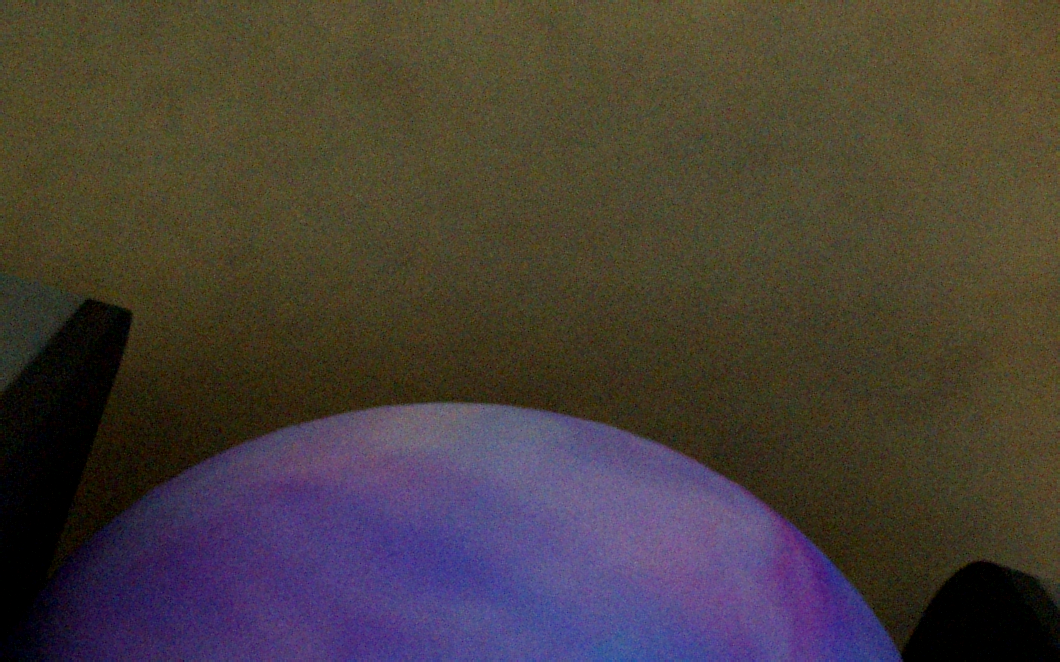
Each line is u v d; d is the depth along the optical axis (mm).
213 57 80
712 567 55
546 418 62
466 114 81
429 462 56
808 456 83
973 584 73
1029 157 83
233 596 52
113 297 80
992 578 71
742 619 53
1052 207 83
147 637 52
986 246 83
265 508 55
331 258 81
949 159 82
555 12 81
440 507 54
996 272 83
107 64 80
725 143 82
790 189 82
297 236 81
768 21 81
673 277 82
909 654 77
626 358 82
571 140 81
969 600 73
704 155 82
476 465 56
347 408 81
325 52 80
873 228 82
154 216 80
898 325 83
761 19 81
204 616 52
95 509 81
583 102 81
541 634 50
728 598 54
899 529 83
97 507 81
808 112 82
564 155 81
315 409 81
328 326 81
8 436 52
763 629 54
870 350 83
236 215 80
